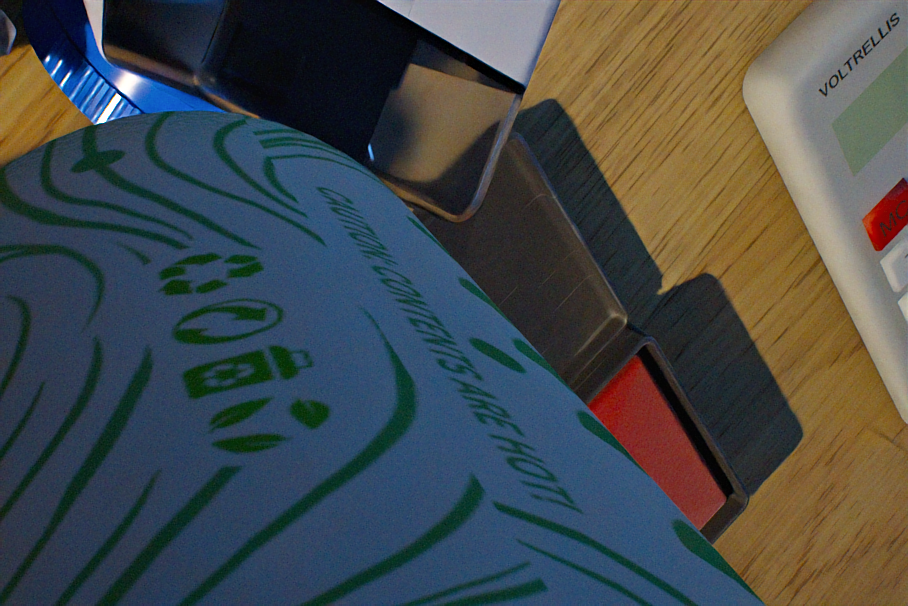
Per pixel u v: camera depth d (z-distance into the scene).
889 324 0.609
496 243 0.539
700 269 0.584
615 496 0.109
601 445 0.121
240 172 0.151
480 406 0.114
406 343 0.122
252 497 0.100
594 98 0.544
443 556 0.094
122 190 0.149
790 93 0.553
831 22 0.560
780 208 0.592
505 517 0.099
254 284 0.128
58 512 0.104
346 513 0.098
